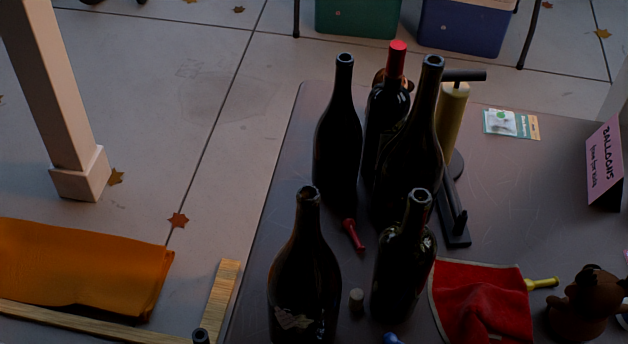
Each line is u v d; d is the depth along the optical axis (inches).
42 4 60.13
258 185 81.99
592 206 45.04
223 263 72.89
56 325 67.13
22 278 70.91
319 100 51.99
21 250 73.51
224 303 69.34
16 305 68.15
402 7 110.90
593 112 93.57
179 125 89.14
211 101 92.72
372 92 40.74
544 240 42.87
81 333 66.97
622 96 53.51
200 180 82.30
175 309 69.41
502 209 44.66
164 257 73.01
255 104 92.51
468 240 42.17
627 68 53.16
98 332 66.38
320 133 40.93
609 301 34.10
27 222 75.13
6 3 57.30
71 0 110.24
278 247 41.99
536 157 48.26
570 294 35.18
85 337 66.67
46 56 62.61
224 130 88.68
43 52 61.90
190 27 105.15
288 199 44.80
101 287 70.41
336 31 104.02
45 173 82.38
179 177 82.55
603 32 108.06
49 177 81.93
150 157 84.83
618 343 37.56
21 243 74.01
